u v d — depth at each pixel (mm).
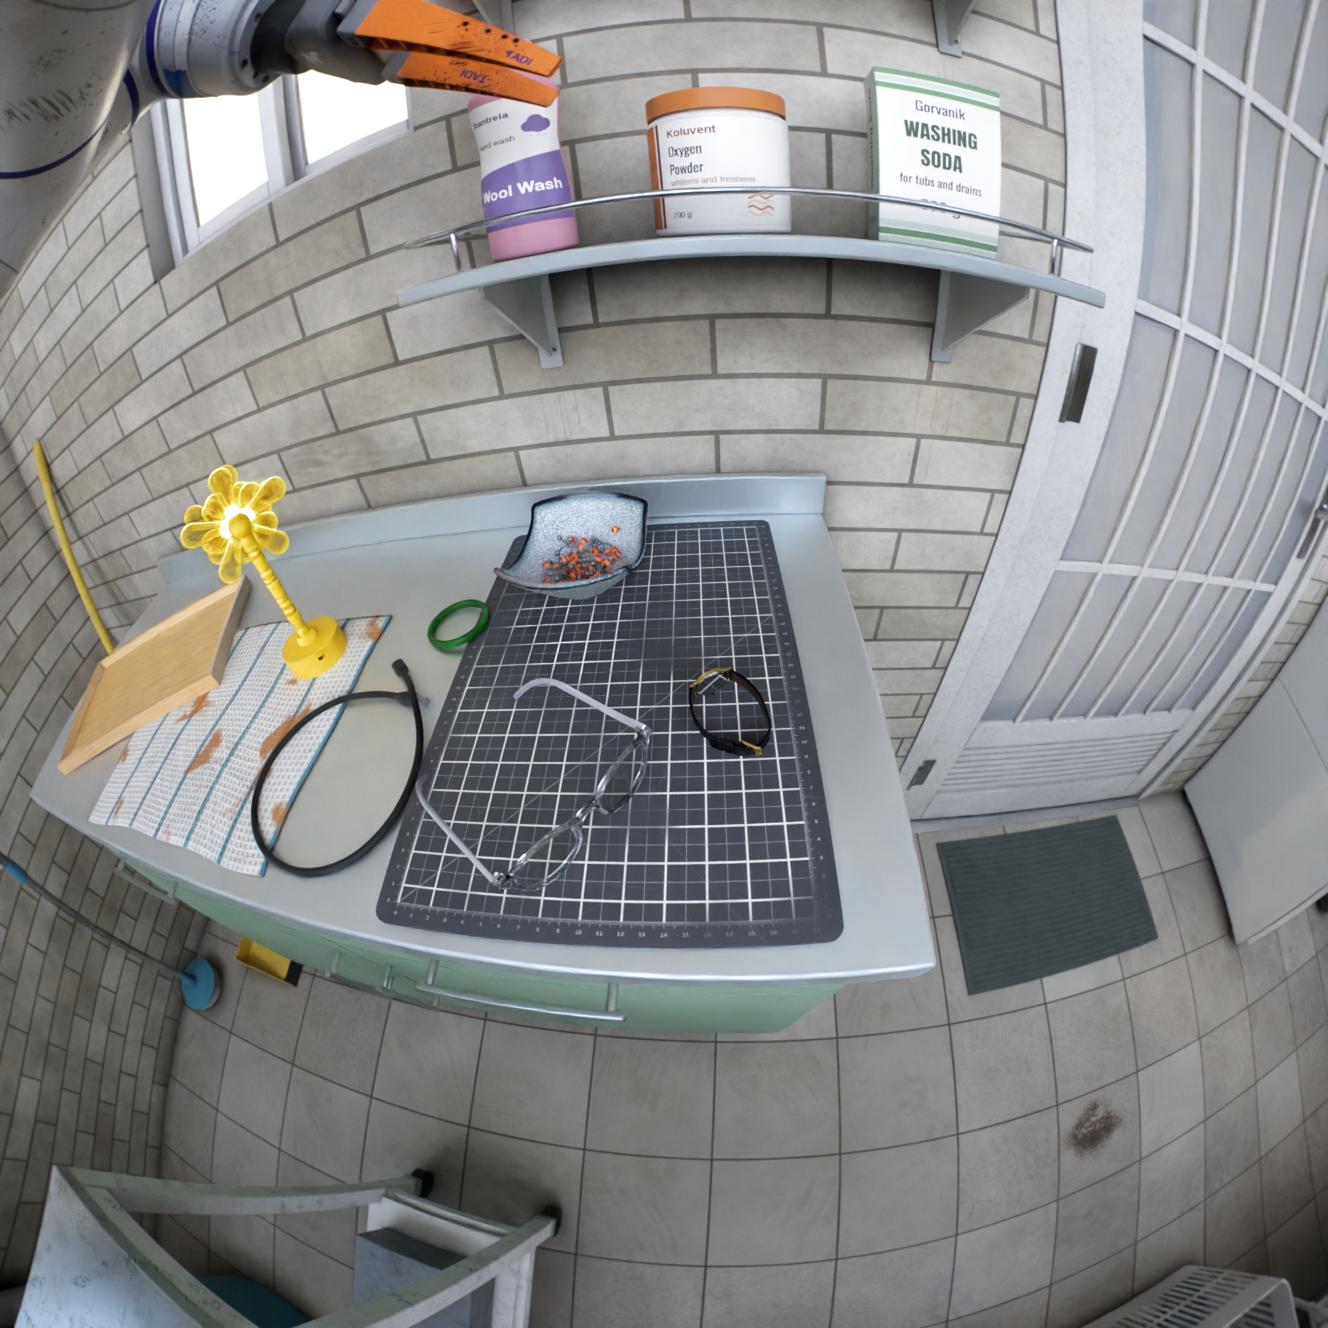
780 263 393
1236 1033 549
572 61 241
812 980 257
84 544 619
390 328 439
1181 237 250
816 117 278
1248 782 792
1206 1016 633
